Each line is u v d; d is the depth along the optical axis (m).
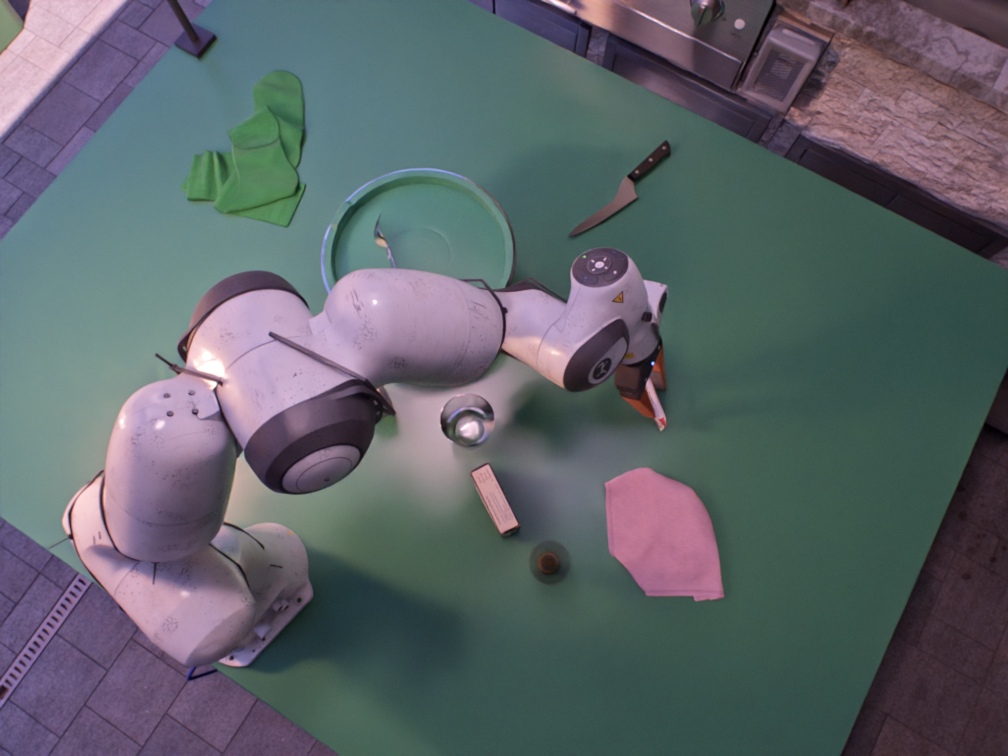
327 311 0.582
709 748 1.011
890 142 1.292
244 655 1.038
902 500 1.106
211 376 0.565
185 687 1.699
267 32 1.350
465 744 1.013
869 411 1.145
